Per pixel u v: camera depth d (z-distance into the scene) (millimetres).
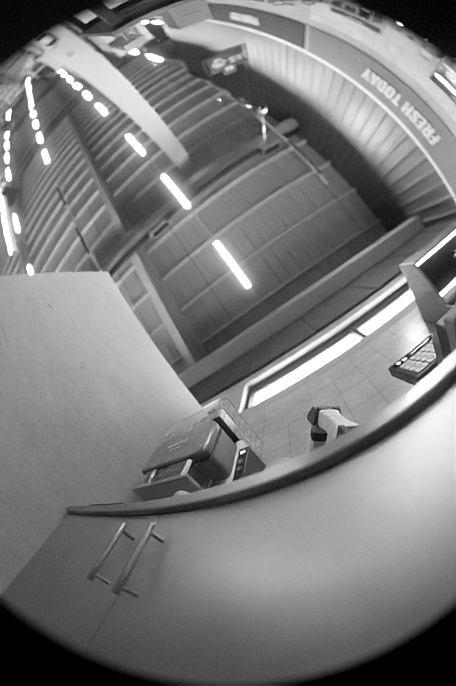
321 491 222
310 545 155
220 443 885
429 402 208
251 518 243
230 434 1085
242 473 756
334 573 105
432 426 176
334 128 3103
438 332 323
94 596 128
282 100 3480
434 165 1611
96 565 185
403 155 2100
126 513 387
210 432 890
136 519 360
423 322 1166
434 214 2421
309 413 709
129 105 2228
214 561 189
